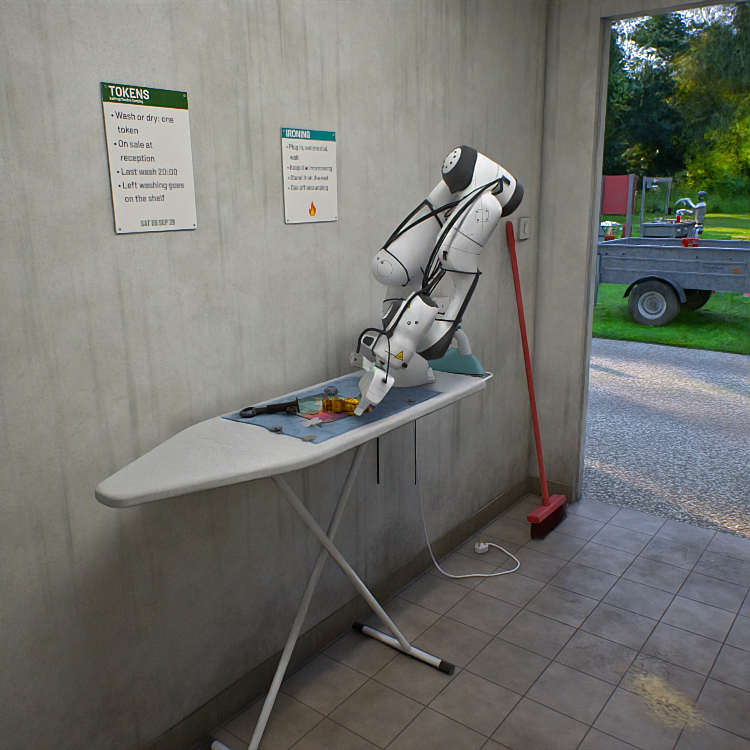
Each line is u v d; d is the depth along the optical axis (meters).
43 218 1.365
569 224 2.998
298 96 1.848
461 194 1.703
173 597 1.754
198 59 1.590
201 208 1.655
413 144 2.275
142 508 1.643
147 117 1.504
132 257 1.529
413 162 2.288
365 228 2.143
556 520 3.006
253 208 1.780
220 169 1.682
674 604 2.466
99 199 1.450
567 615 2.411
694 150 38.036
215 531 1.833
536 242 3.085
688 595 2.519
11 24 1.270
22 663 1.461
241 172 1.734
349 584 2.339
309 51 1.856
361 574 2.385
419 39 2.222
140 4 1.461
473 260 1.691
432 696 2.035
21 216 1.331
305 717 1.961
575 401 3.147
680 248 7.008
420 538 2.659
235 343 1.796
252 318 1.830
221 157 1.679
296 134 1.854
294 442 1.550
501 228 2.817
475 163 1.674
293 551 2.090
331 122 1.960
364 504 2.342
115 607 1.622
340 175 2.020
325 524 2.192
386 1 2.071
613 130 38.982
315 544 2.167
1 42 1.261
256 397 1.882
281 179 1.842
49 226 1.376
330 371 2.108
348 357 2.166
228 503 1.856
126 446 1.585
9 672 1.441
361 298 2.175
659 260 7.164
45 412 1.423
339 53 1.946
